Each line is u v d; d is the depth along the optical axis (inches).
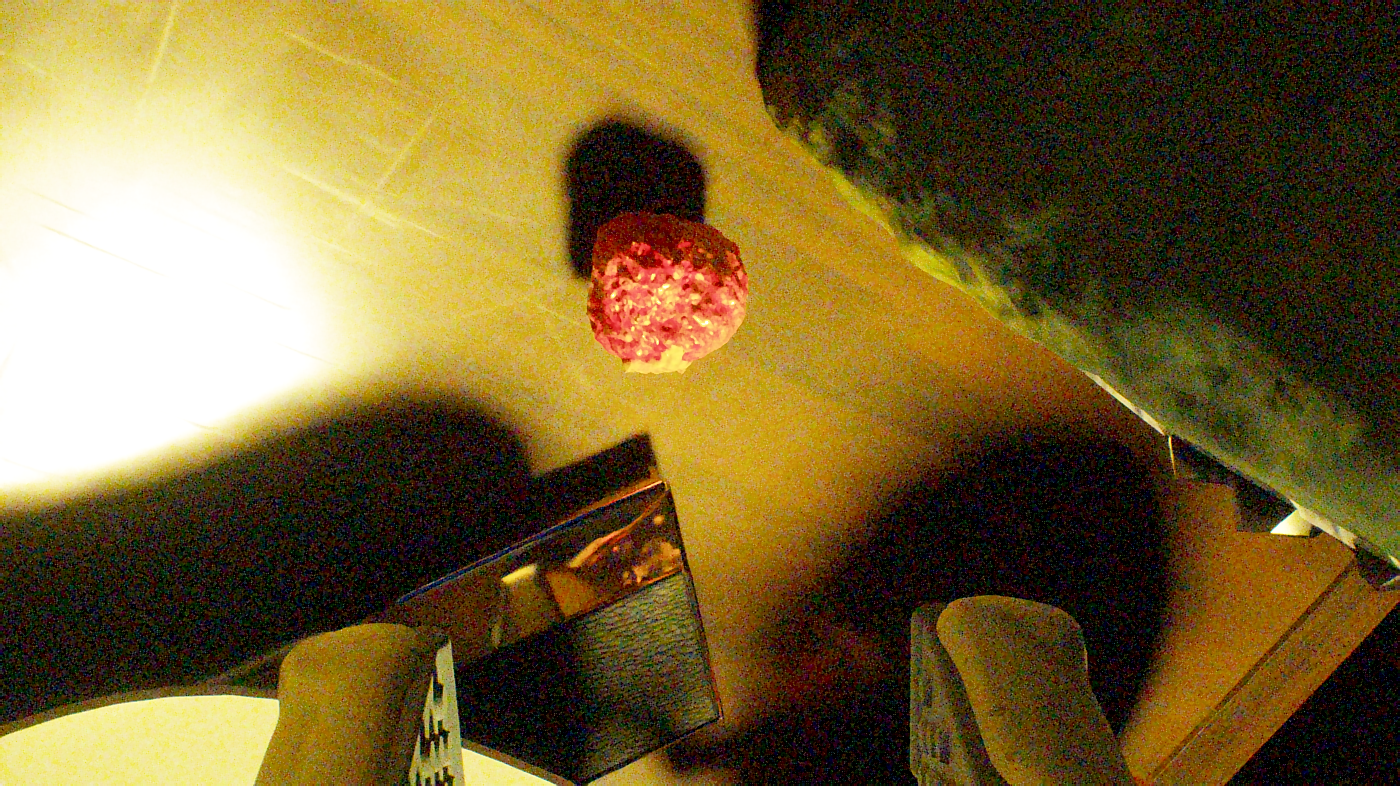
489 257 10.29
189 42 8.81
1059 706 5.89
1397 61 7.02
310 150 9.43
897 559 13.28
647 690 12.56
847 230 11.28
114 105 8.83
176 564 10.61
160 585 10.65
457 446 10.98
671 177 10.50
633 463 11.64
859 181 9.50
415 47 9.35
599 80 9.92
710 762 13.75
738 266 10.34
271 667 10.98
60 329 9.41
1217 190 7.63
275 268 9.75
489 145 9.87
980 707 5.89
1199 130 7.68
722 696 13.36
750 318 11.36
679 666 12.55
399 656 6.23
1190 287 7.64
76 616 10.52
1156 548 14.56
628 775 13.44
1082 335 8.37
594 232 10.50
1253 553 15.20
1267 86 7.39
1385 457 7.06
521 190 10.12
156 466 10.16
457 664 11.62
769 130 10.59
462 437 10.96
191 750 10.54
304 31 9.03
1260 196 7.48
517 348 10.75
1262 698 16.66
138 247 9.33
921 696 6.32
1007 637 6.19
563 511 11.45
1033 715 5.80
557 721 12.36
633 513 11.50
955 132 8.69
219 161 9.25
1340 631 16.57
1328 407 7.21
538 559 11.39
